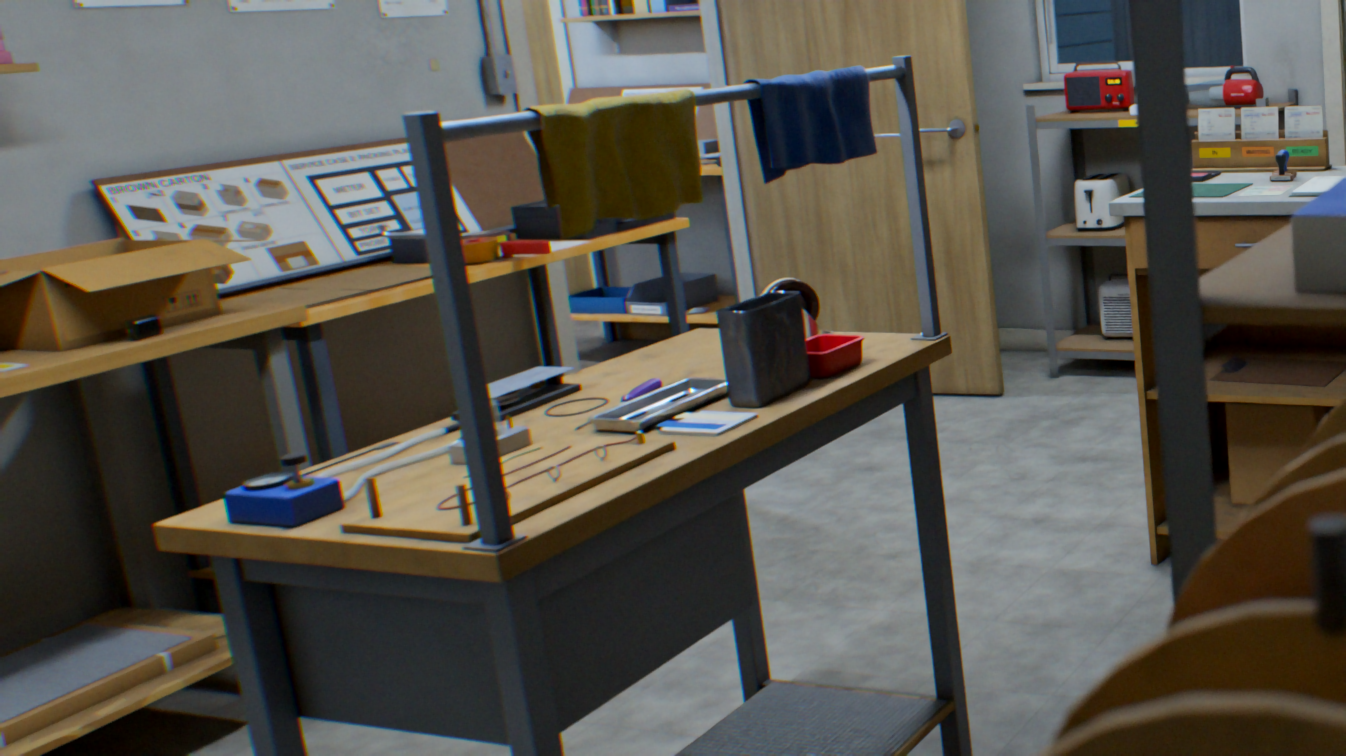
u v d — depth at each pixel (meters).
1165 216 0.905
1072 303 5.798
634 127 1.802
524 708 1.673
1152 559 3.619
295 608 1.819
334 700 1.835
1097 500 4.104
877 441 4.773
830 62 5.088
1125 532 3.849
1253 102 5.147
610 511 1.752
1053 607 3.402
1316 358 3.758
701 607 2.027
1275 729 0.391
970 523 3.978
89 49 3.165
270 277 3.370
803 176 5.216
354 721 1.833
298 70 3.630
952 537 3.881
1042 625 3.308
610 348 6.338
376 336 3.850
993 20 5.627
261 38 3.537
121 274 2.622
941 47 4.969
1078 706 0.485
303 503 1.718
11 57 2.863
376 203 3.709
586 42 6.229
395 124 3.897
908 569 3.678
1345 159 5.312
